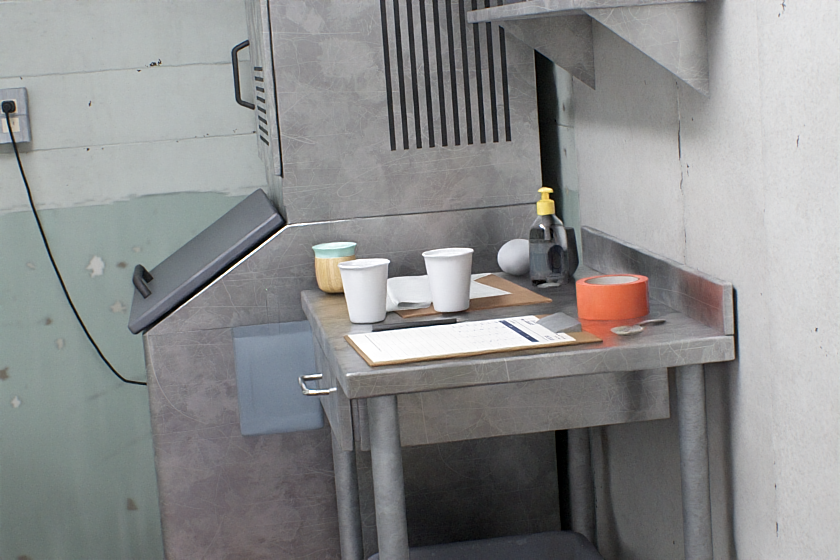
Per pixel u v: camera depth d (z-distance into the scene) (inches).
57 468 139.25
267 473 116.97
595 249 108.27
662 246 95.40
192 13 135.81
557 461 130.16
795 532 67.13
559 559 110.47
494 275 108.97
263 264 114.82
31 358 137.59
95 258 137.30
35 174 135.56
